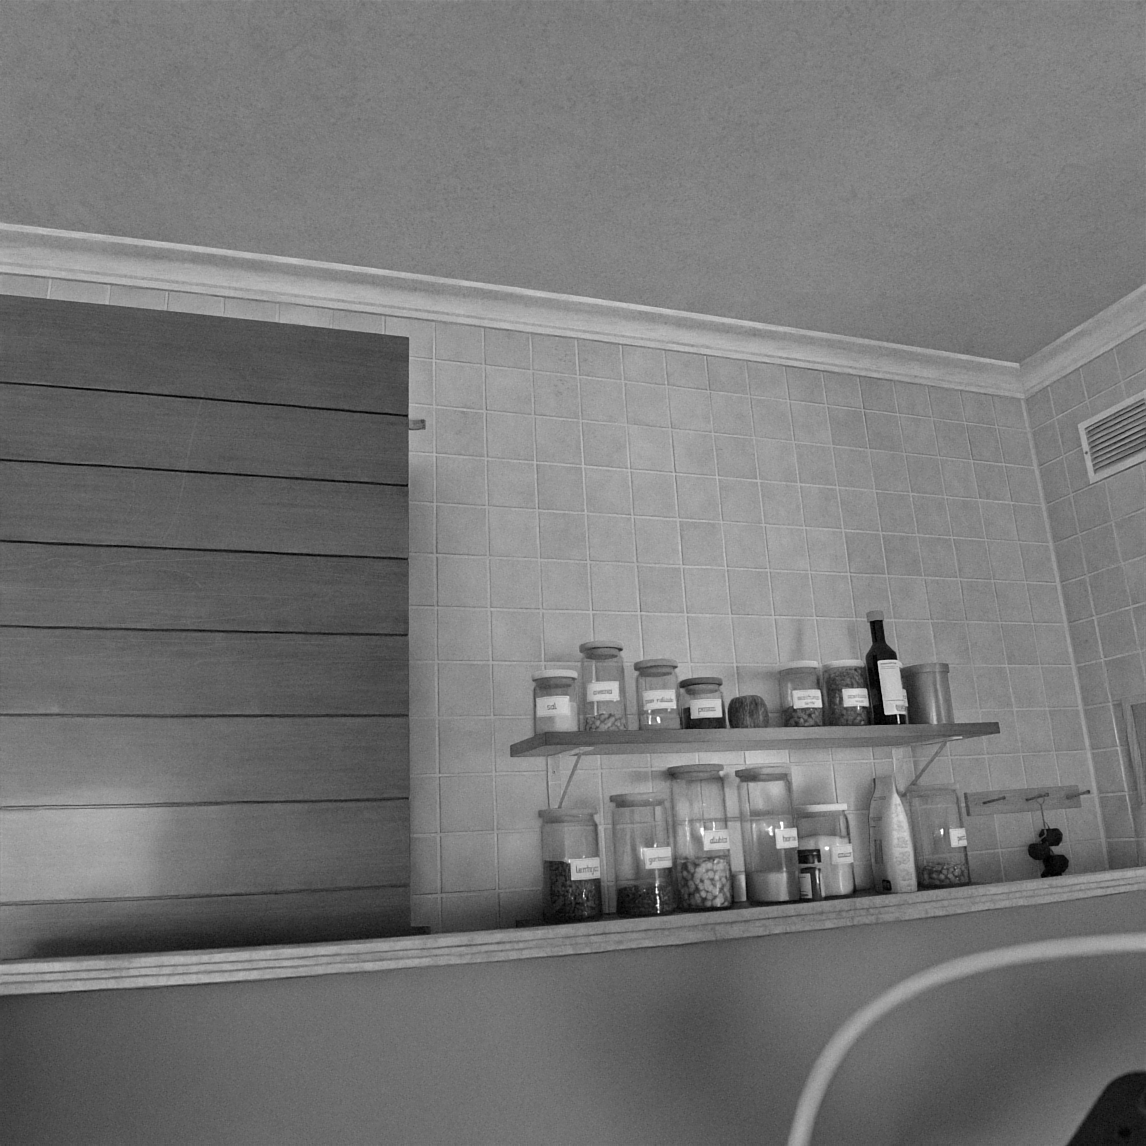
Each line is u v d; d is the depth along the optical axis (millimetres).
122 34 1196
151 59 1242
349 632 1024
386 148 1447
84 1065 586
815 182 1576
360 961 637
